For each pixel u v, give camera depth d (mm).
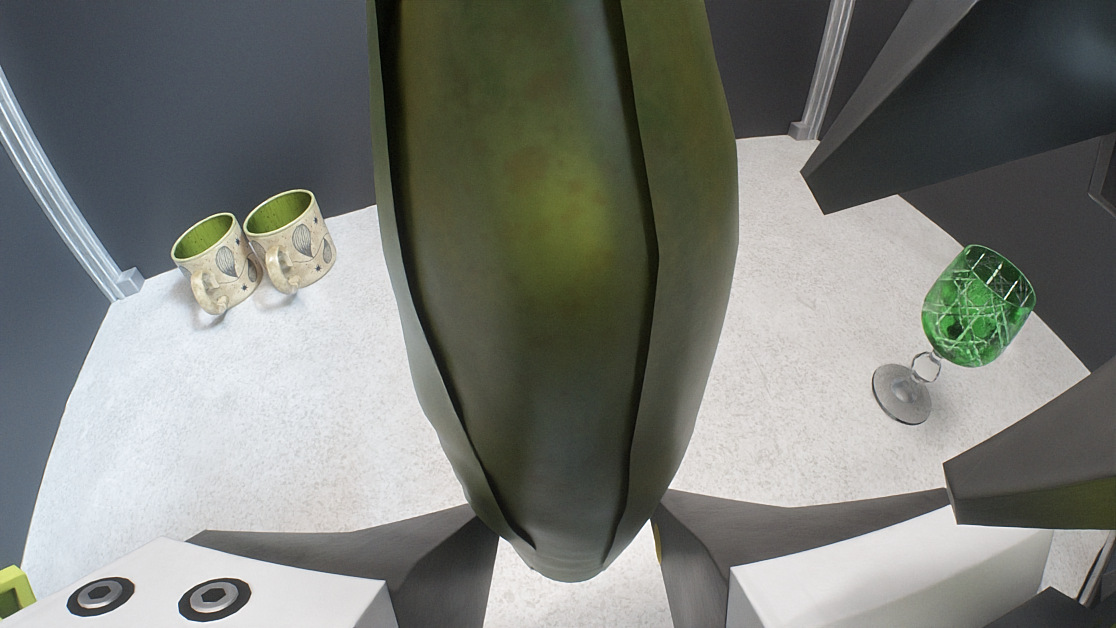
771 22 524
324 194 484
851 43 542
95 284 373
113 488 235
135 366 331
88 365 326
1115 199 52
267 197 453
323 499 259
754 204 518
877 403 307
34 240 268
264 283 422
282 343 360
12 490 179
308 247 394
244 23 313
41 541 180
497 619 212
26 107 224
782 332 367
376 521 252
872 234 480
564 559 65
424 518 70
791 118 670
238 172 415
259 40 333
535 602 220
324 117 421
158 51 284
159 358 341
